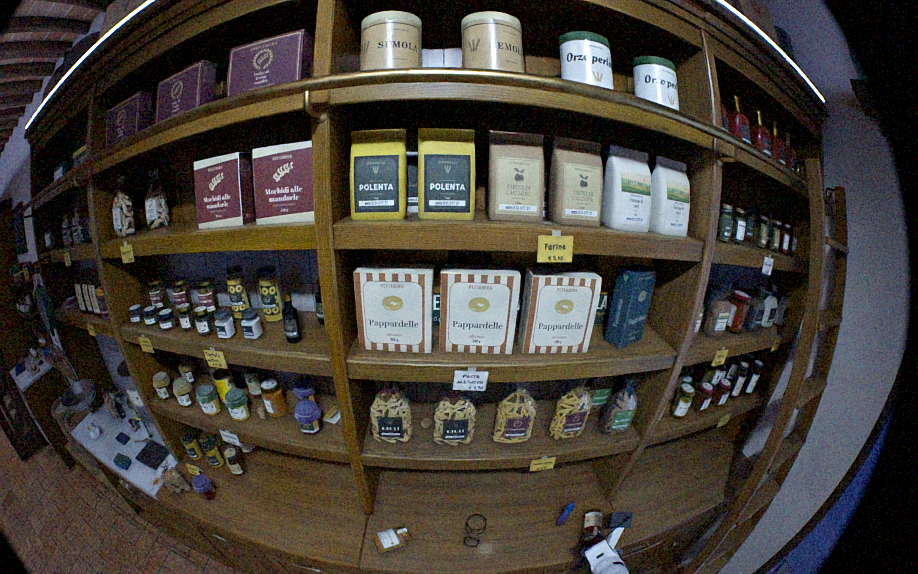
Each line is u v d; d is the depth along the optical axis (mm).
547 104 502
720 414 745
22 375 892
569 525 805
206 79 556
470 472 1101
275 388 894
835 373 338
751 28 274
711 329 695
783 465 465
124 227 682
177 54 587
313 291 927
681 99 551
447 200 622
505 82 426
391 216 642
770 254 540
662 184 579
